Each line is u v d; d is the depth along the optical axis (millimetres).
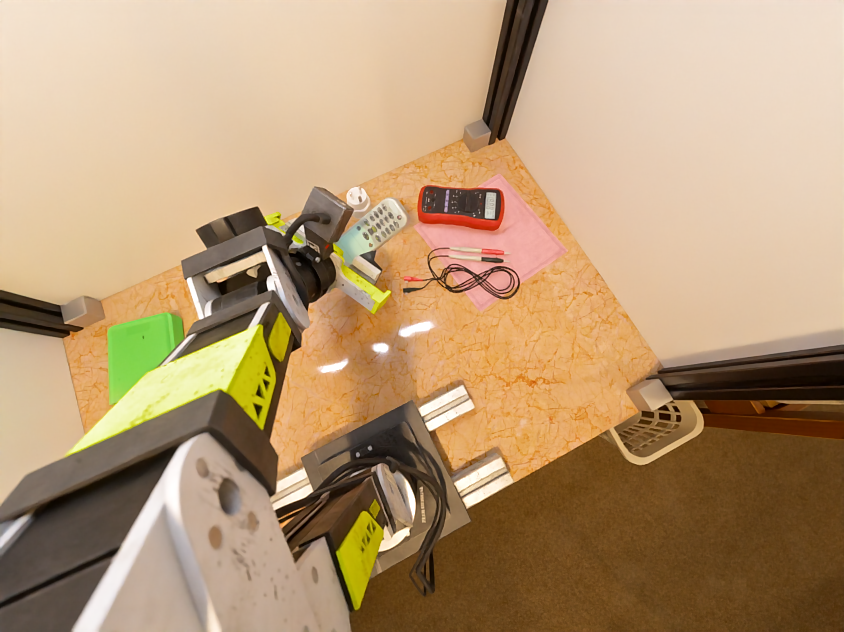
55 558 86
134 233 511
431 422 503
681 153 374
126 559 75
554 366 560
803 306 333
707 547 1106
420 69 488
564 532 1126
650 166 415
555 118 525
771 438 1184
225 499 112
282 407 552
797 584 1075
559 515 1139
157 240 544
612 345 566
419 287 599
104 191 432
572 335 572
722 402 938
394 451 474
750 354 407
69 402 548
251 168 505
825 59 248
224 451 114
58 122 346
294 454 534
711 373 423
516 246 614
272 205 594
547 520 1136
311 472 484
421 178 654
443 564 1110
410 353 570
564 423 537
